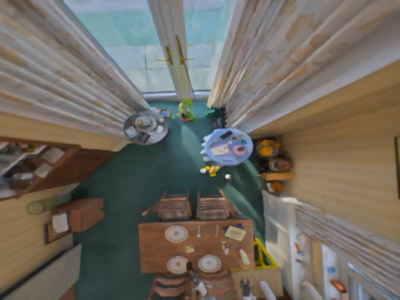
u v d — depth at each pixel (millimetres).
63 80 992
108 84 1519
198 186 2364
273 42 912
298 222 1650
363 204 1114
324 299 1495
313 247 1641
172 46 1235
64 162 1601
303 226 1564
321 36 604
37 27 845
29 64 806
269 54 1013
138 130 1709
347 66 614
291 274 1704
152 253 1609
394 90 702
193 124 2364
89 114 1253
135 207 2364
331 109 973
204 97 2333
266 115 1324
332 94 723
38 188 1670
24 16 780
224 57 1188
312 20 613
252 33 935
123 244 2364
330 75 692
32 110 928
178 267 1600
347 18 528
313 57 628
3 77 690
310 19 615
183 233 1600
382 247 922
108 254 2364
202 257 1585
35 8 763
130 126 1687
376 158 1015
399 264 828
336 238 1180
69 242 2300
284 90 914
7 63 696
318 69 720
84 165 1987
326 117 1187
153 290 1426
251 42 1029
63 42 1034
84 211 1945
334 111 1023
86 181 2364
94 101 1315
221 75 1423
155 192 2364
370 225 1077
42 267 1770
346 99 798
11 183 1526
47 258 1978
